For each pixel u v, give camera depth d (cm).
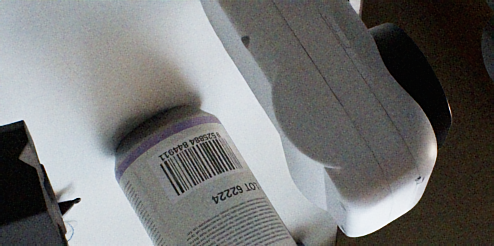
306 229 97.6
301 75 30.0
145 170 45.1
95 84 39.3
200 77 45.0
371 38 30.9
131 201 46.5
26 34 32.7
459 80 136.8
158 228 45.2
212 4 33.0
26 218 9.4
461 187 132.8
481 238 131.0
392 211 33.0
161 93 44.1
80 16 33.7
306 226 96.1
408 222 131.7
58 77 36.9
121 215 57.6
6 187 9.6
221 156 45.6
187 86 45.1
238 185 45.2
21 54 33.7
